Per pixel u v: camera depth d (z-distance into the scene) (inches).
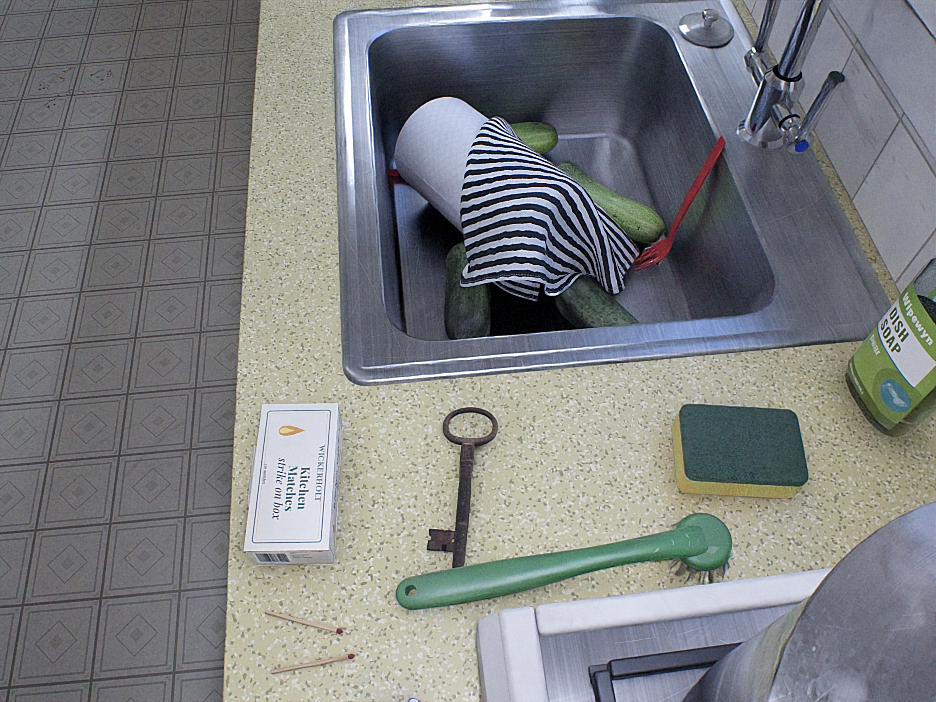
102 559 58.13
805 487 23.92
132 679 53.47
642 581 22.24
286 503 21.86
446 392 25.57
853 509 23.53
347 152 31.47
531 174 31.87
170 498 60.97
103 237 75.69
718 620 18.12
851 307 27.69
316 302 27.48
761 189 30.86
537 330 35.59
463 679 20.69
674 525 23.18
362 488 23.66
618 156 42.00
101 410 65.15
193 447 63.45
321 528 21.48
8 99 86.96
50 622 55.44
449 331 33.82
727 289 32.43
